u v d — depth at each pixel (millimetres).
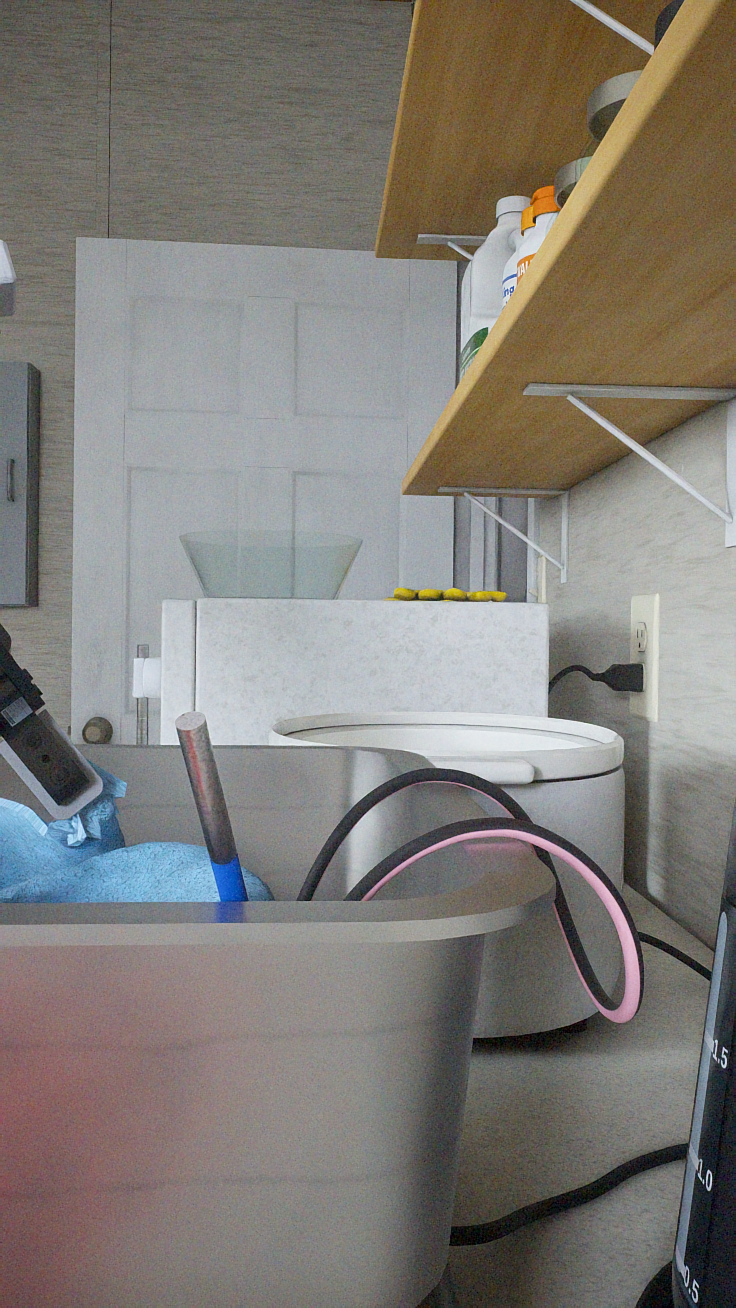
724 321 625
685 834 901
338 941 197
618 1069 565
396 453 2357
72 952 209
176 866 391
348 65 2484
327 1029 214
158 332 2307
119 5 2452
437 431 1003
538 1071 561
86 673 2298
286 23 2475
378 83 2489
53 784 373
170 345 2310
